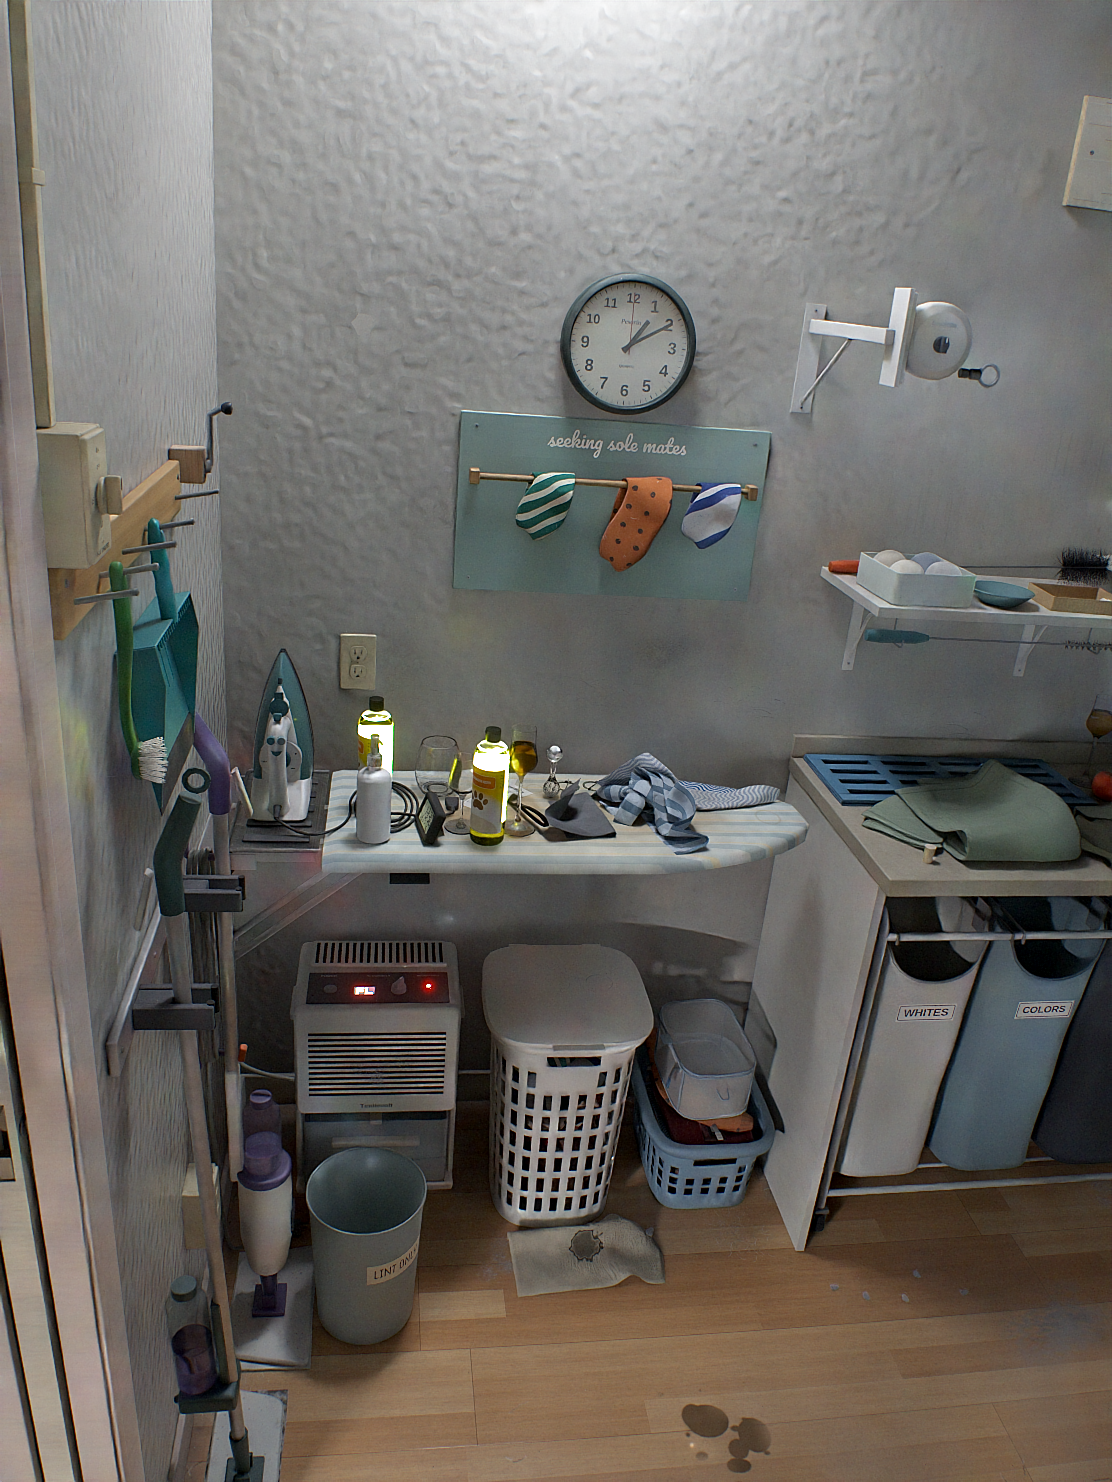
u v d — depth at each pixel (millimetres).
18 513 908
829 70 1923
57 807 1034
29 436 916
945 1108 2429
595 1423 1922
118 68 1203
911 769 2376
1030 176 2035
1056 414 2220
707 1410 1961
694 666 2328
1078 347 2172
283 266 1932
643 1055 2636
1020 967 2209
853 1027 2103
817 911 2262
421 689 2268
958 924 2338
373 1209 2139
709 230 2001
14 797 988
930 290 2093
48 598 981
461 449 2084
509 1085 2190
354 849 1930
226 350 1973
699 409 2124
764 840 2091
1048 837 2007
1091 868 2038
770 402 2137
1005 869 2007
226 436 2029
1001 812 2100
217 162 1855
